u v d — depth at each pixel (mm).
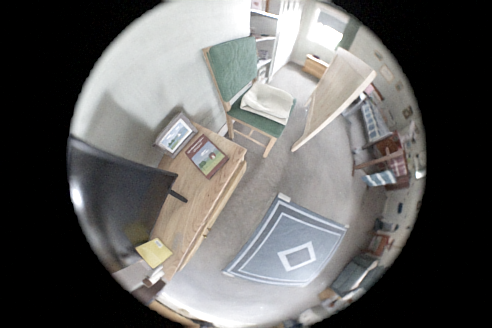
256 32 584
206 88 502
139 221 196
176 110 411
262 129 598
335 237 757
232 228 851
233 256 755
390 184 666
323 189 950
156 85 229
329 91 521
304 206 907
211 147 448
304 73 1583
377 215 720
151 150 374
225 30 240
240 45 306
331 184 962
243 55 377
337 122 1216
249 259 741
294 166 1019
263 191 953
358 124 1265
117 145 175
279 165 1020
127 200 143
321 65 1181
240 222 870
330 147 1088
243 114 605
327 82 581
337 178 980
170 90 308
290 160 1035
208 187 416
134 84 137
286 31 613
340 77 351
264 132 654
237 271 682
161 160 443
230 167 440
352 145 1115
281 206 908
